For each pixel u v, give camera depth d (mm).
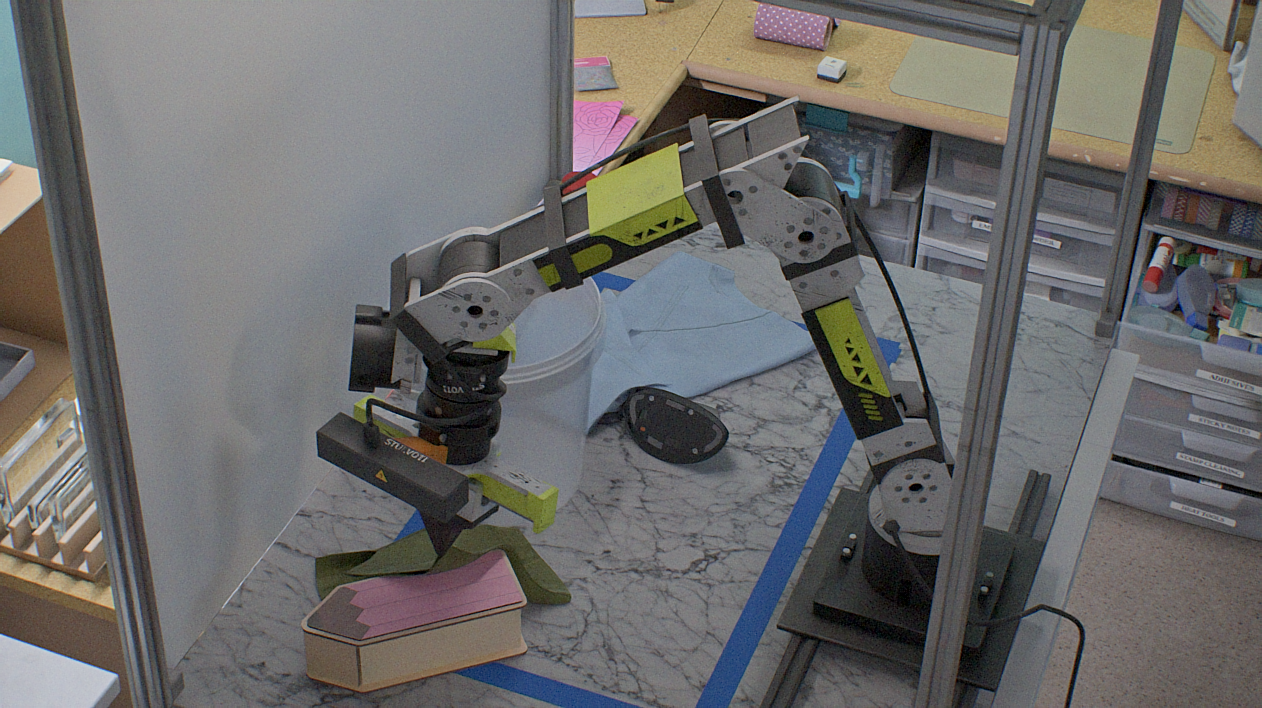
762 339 2008
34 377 2174
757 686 1640
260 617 1690
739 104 3380
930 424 1625
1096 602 3023
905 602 1662
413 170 1857
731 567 1752
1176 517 3170
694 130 1457
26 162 2477
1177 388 3033
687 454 1845
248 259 1594
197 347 1549
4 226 2003
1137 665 2919
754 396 1942
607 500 1818
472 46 1918
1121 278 2007
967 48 2812
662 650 1671
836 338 1502
